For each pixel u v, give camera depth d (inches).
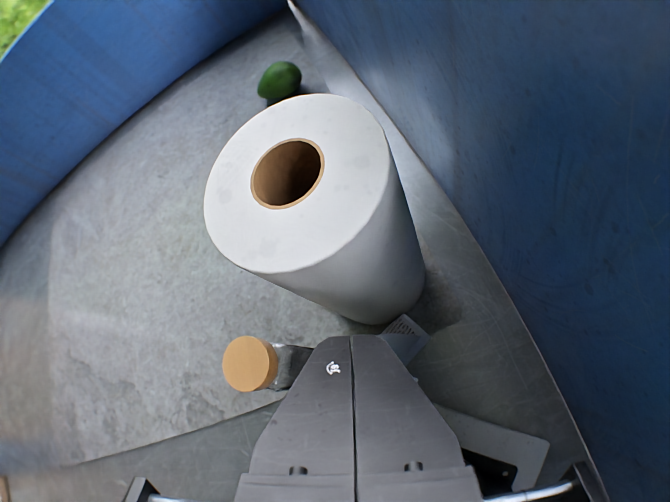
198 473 14.55
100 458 17.02
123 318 19.76
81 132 27.25
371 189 6.13
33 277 26.97
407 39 8.48
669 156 2.64
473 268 13.44
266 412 14.51
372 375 5.00
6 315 27.48
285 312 15.77
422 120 11.86
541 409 10.65
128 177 24.86
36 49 19.17
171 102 26.36
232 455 14.31
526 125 5.39
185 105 25.24
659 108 2.48
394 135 17.04
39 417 20.51
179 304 18.32
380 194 6.03
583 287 6.00
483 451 10.45
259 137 7.68
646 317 4.13
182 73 27.10
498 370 11.76
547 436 10.21
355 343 5.72
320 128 7.09
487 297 12.85
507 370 11.63
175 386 16.61
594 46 2.91
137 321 19.18
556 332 8.61
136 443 16.30
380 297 9.73
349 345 5.69
